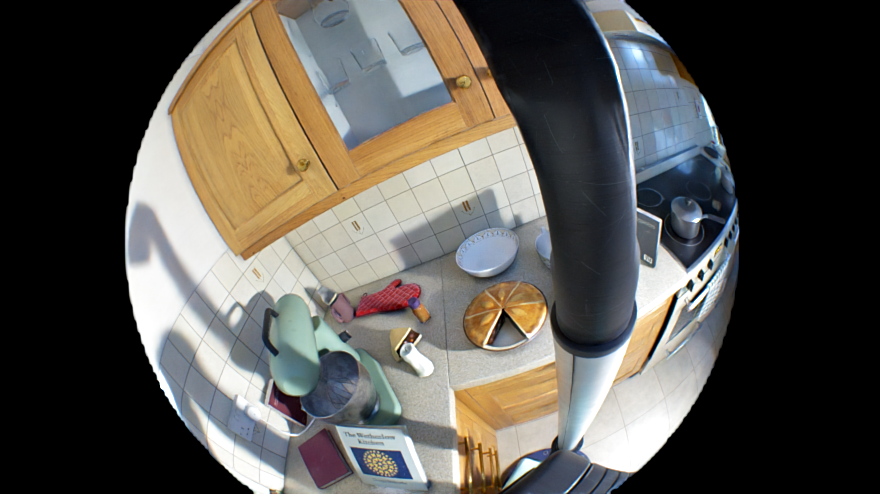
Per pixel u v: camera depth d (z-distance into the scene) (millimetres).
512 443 1018
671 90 614
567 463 69
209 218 657
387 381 678
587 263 74
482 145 878
